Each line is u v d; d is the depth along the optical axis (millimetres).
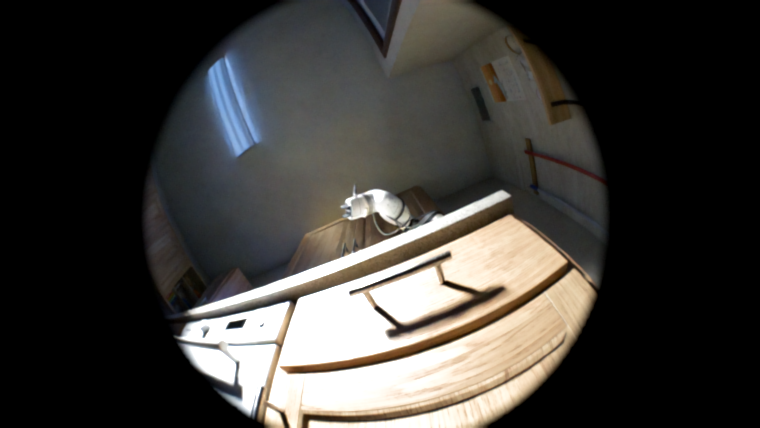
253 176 1818
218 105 1438
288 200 1929
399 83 1556
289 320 344
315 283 378
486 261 249
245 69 1382
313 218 2009
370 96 1598
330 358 214
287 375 202
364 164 1828
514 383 104
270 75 1451
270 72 1438
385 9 704
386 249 360
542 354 109
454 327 190
